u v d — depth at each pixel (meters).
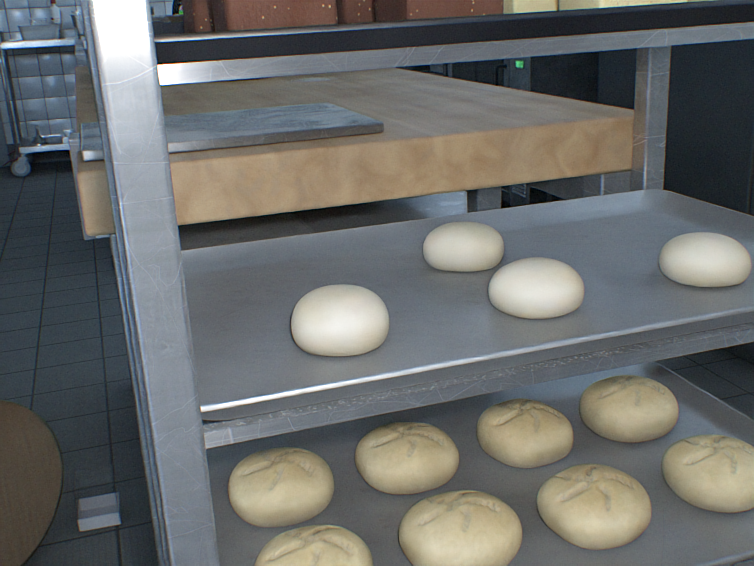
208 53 0.422
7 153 6.278
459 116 1.001
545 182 1.099
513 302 0.609
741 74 2.241
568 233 0.820
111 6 0.369
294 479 0.719
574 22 0.474
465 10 0.520
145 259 0.403
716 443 0.729
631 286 0.668
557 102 1.076
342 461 0.816
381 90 1.318
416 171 0.877
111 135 0.384
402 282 0.705
